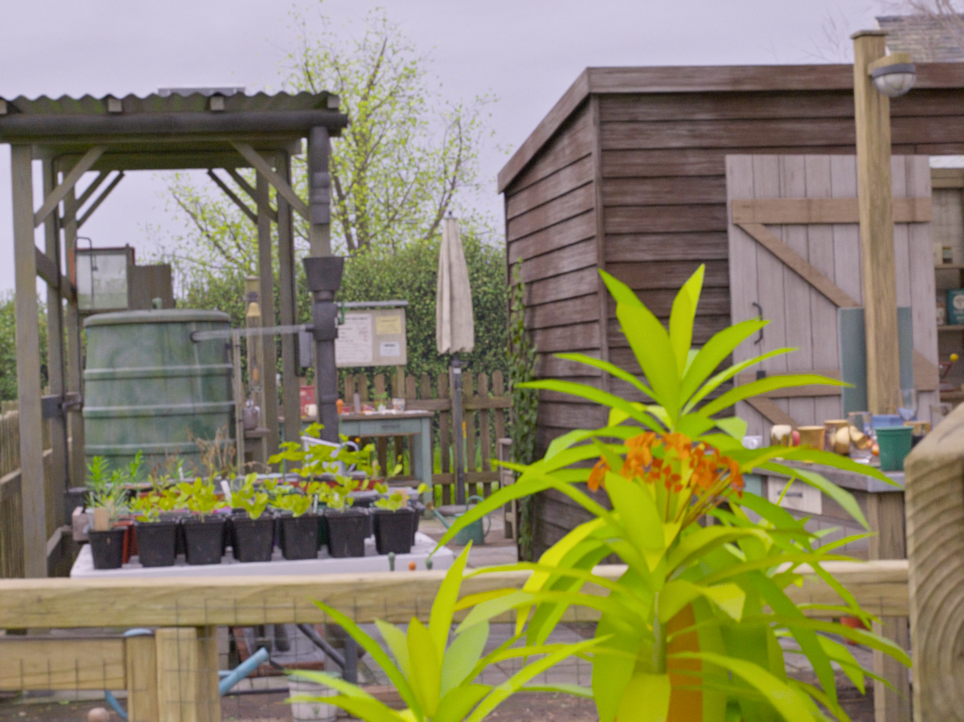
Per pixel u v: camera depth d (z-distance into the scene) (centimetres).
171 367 718.2
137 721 158.0
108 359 722.0
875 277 672.3
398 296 2171.8
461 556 92.5
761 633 106.5
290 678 372.4
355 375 2195.7
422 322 2171.2
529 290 958.8
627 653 107.1
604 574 146.5
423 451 1469.6
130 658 158.5
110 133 702.3
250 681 716.5
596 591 146.6
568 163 854.1
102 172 895.4
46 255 889.2
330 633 714.9
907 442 509.8
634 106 802.8
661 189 804.2
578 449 119.4
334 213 2841.3
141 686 158.2
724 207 808.8
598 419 815.6
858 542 804.2
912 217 813.0
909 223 815.0
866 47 672.8
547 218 905.8
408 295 2171.8
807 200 797.0
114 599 157.5
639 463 102.0
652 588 105.5
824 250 801.6
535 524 945.8
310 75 2662.0
